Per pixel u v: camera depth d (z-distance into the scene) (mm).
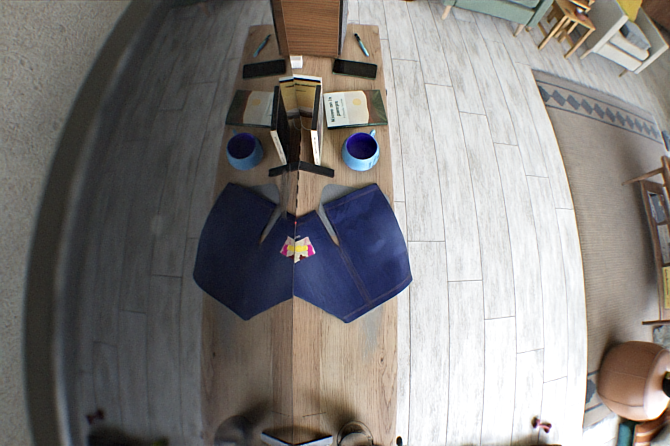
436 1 1770
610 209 1369
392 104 1462
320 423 578
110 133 80
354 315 637
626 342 1045
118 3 276
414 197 1327
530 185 1379
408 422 1065
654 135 1613
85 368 64
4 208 163
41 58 178
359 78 824
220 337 188
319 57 843
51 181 66
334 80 818
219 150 188
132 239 97
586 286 1235
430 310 1195
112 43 82
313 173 734
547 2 1288
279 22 344
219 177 191
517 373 1124
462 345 1158
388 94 1479
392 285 665
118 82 80
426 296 1211
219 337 186
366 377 611
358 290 660
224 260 204
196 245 157
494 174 1382
